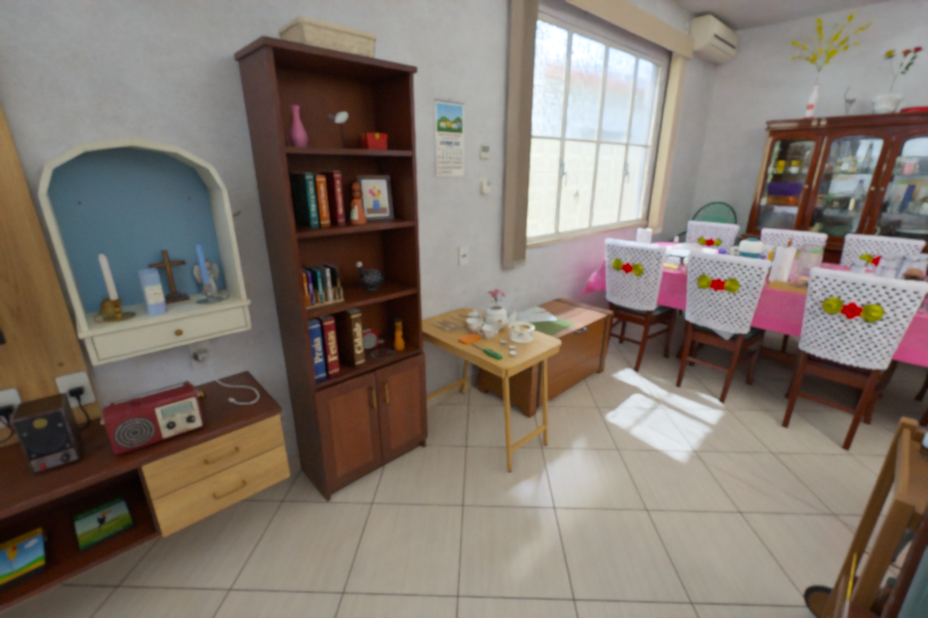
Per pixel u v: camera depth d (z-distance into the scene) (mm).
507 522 1799
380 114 1883
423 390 2131
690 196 4906
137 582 1531
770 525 1792
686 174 4666
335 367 1799
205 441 1387
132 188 1395
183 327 1414
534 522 1800
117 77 1315
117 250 1406
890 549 880
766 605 1466
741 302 2494
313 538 1716
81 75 1260
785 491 1981
